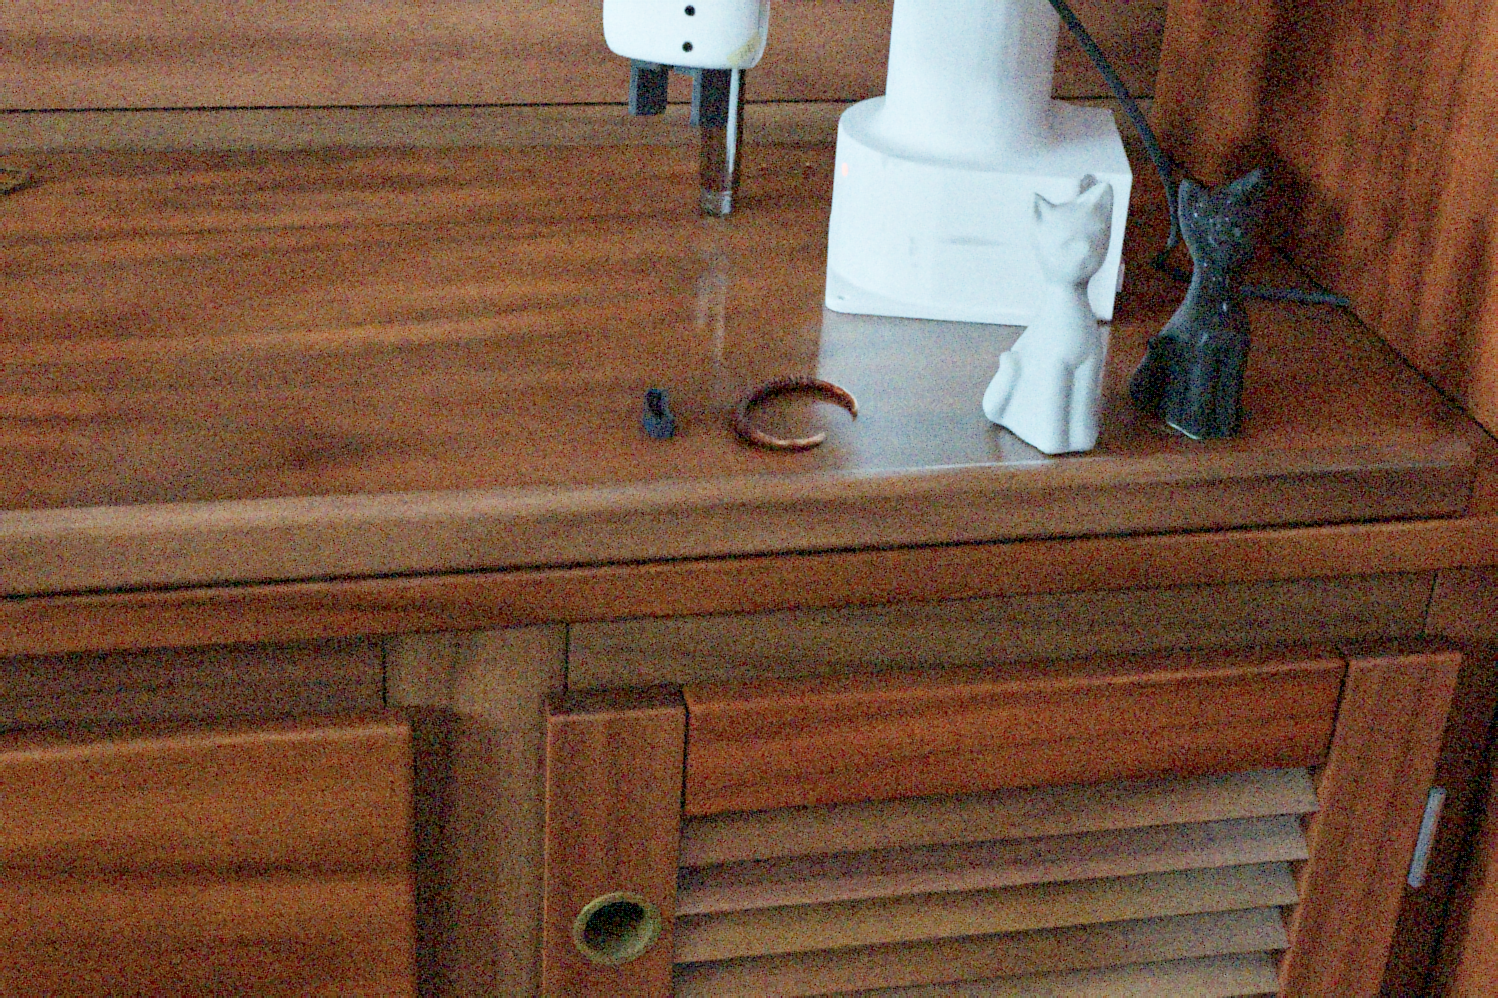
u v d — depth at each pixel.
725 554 0.829
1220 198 0.912
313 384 0.949
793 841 0.907
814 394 0.968
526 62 1.230
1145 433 0.950
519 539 0.806
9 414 0.908
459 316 1.024
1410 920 1.027
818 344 1.017
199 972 0.871
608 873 0.890
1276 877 0.978
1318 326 1.070
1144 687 0.903
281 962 0.877
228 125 1.211
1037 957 0.967
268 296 1.033
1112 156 1.049
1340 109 1.092
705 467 0.899
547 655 0.859
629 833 0.883
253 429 0.908
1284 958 0.996
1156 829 0.954
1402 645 0.932
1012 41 1.014
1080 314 0.908
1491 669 0.964
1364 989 1.013
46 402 0.920
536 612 0.822
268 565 0.790
